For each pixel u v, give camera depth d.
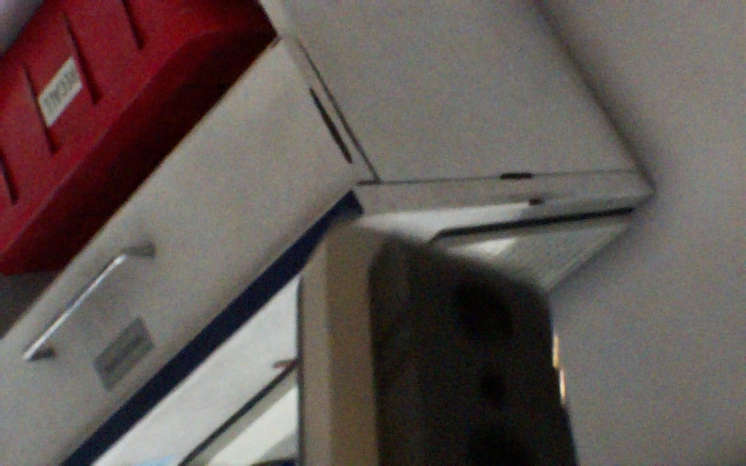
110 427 1.320
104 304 1.349
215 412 1.375
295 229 1.192
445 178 1.221
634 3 1.470
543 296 0.128
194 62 1.391
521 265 1.392
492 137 1.314
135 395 1.296
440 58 1.337
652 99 1.464
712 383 1.440
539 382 0.119
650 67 1.463
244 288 1.205
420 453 0.108
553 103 1.432
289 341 1.295
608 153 1.445
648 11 1.461
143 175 1.547
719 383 1.435
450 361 0.116
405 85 1.268
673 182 1.454
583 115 1.459
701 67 1.428
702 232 1.437
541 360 0.121
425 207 1.176
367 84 1.229
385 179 1.162
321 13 1.248
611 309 1.507
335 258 0.129
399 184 1.171
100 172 1.493
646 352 1.484
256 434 1.441
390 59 1.278
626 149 1.477
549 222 1.357
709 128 1.426
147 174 1.550
